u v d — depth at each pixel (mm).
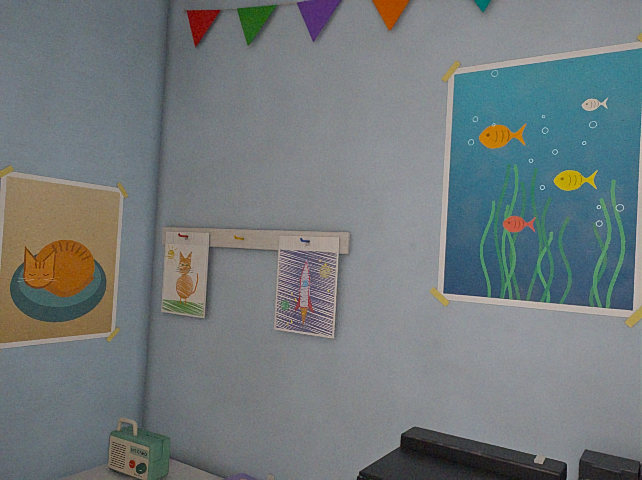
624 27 1159
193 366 1816
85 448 1757
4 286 1527
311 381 1554
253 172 1713
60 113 1648
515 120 1274
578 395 1173
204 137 1841
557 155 1219
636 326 1120
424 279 1380
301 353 1578
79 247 1714
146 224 1928
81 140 1708
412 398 1382
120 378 1859
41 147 1603
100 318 1785
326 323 1512
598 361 1155
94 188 1751
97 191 1760
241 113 1754
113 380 1836
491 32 1317
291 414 1586
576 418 1173
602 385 1149
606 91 1171
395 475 1034
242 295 1713
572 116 1206
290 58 1654
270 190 1672
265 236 1653
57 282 1657
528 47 1267
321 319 1521
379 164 1468
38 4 1581
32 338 1599
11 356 1551
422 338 1375
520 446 1233
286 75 1659
